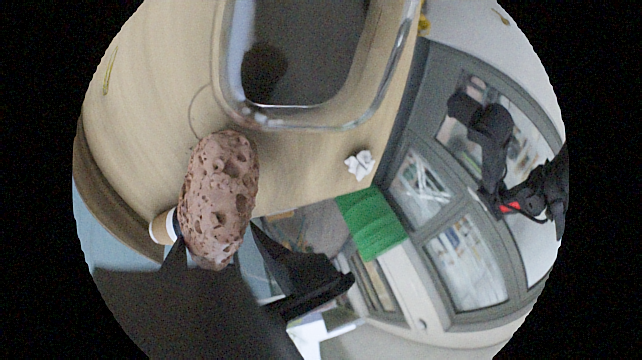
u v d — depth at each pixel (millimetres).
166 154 128
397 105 196
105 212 69
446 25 498
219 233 90
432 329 1056
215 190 95
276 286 784
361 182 313
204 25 64
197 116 120
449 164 1089
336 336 3228
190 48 73
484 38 299
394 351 1339
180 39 61
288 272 77
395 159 1792
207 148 100
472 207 904
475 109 170
